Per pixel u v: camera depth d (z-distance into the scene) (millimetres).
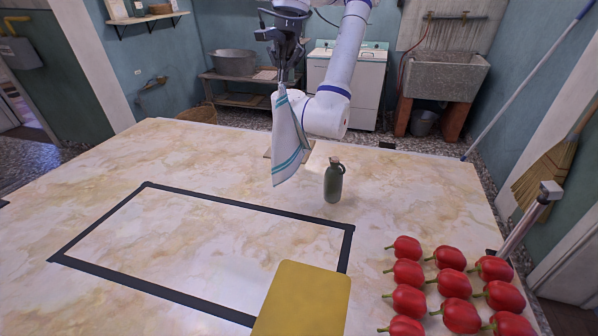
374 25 2718
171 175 1184
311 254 836
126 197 1067
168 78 2839
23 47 2003
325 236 893
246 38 3166
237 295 731
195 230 922
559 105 1485
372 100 2686
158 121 1639
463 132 2871
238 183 1131
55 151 2705
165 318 685
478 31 2504
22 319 690
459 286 676
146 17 2376
